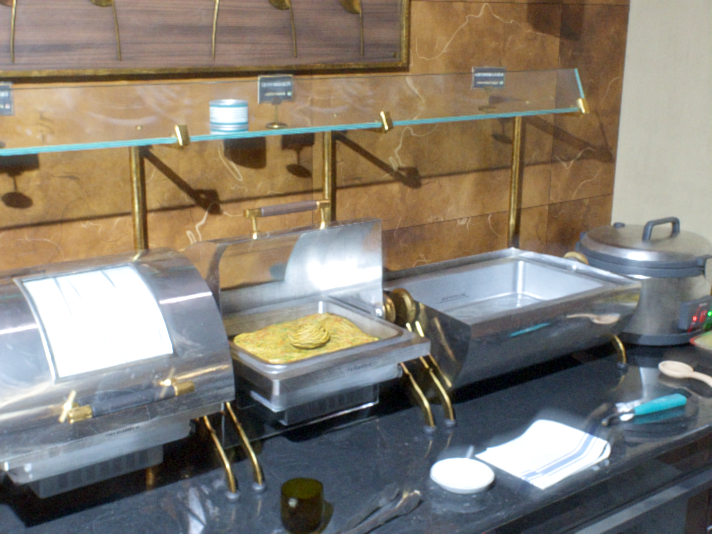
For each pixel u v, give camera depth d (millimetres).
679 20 2790
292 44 2183
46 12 1829
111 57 1927
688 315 2518
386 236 2513
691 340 2457
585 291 2304
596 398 2236
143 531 1641
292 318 2154
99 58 1912
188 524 1664
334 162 2355
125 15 1926
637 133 2967
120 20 1922
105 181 1997
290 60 2189
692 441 2065
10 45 1802
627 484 1991
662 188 2922
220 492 1777
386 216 2498
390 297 2166
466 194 2663
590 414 2145
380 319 2074
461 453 1945
